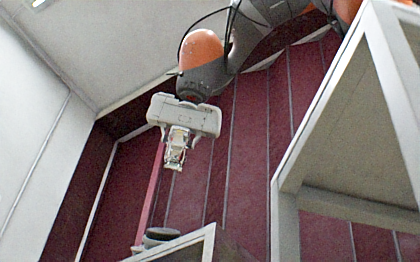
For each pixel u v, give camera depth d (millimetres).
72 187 3401
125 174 3670
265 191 2677
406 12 658
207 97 1390
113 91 3985
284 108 3070
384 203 831
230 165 2903
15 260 2688
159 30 3721
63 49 3808
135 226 3086
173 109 1342
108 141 4003
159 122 1339
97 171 3708
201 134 1322
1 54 3455
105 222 3314
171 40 3759
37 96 3569
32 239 2878
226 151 3054
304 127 753
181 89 1370
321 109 704
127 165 3759
